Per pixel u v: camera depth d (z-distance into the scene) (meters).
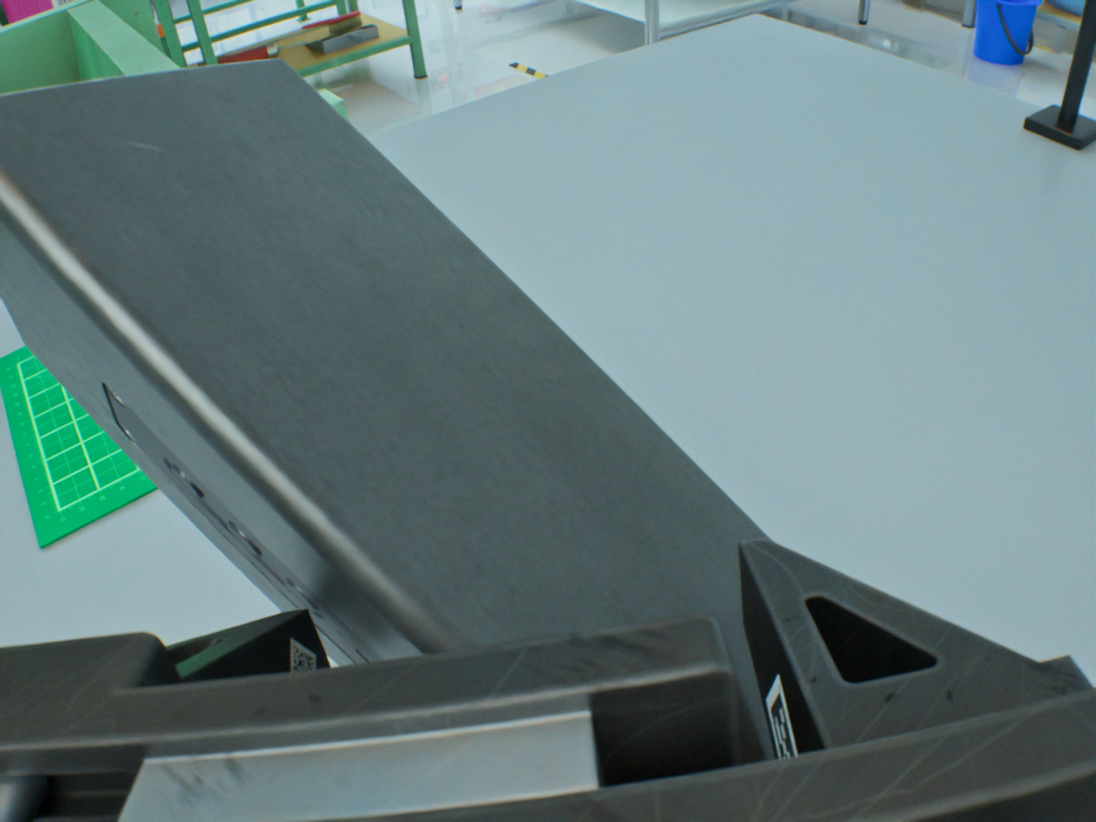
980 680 0.087
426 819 0.056
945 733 0.054
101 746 0.068
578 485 0.129
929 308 0.510
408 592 0.095
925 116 0.725
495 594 0.103
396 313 0.126
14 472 0.472
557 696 0.065
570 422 0.138
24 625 0.386
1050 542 0.369
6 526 0.438
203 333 0.098
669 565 0.131
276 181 0.127
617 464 0.140
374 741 0.067
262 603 0.387
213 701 0.071
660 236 0.597
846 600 0.105
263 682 0.072
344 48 3.149
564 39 3.510
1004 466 0.407
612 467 0.138
